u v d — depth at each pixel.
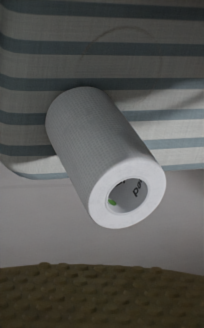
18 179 0.677
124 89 0.347
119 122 0.306
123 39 0.327
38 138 0.345
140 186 0.301
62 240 0.603
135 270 0.128
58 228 0.617
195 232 0.653
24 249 0.582
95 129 0.299
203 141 0.394
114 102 0.350
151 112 0.364
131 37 0.328
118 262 0.590
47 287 0.116
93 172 0.282
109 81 0.340
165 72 0.350
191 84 0.362
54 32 0.309
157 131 0.375
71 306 0.108
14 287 0.117
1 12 0.305
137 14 0.321
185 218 0.671
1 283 0.119
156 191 0.296
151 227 0.646
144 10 0.321
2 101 0.327
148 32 0.330
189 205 0.693
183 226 0.658
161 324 0.104
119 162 0.277
